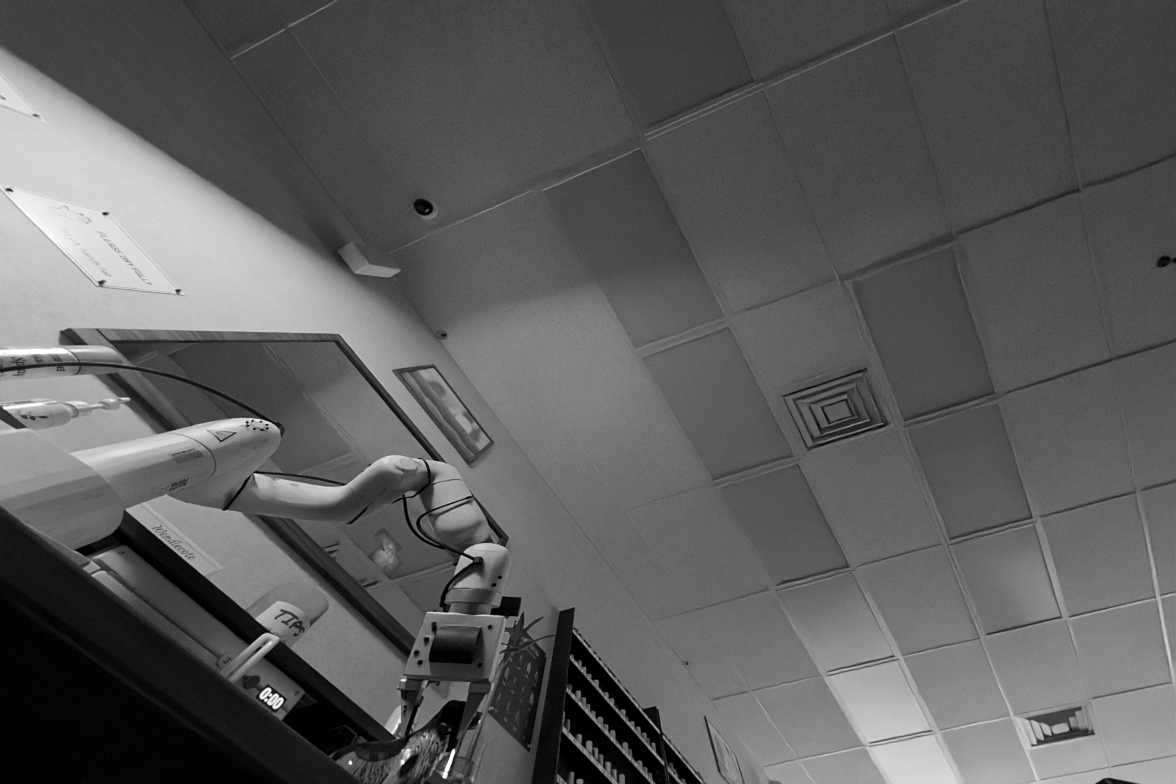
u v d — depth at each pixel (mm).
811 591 2647
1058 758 3195
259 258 1183
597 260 1954
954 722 3071
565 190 1851
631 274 1974
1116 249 1902
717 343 2086
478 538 602
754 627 2764
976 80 1684
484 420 2060
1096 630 2729
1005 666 2857
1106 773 3257
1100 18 1608
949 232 1890
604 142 1783
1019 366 2104
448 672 441
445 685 941
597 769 1184
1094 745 3138
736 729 3137
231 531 712
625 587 2656
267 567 732
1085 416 2196
